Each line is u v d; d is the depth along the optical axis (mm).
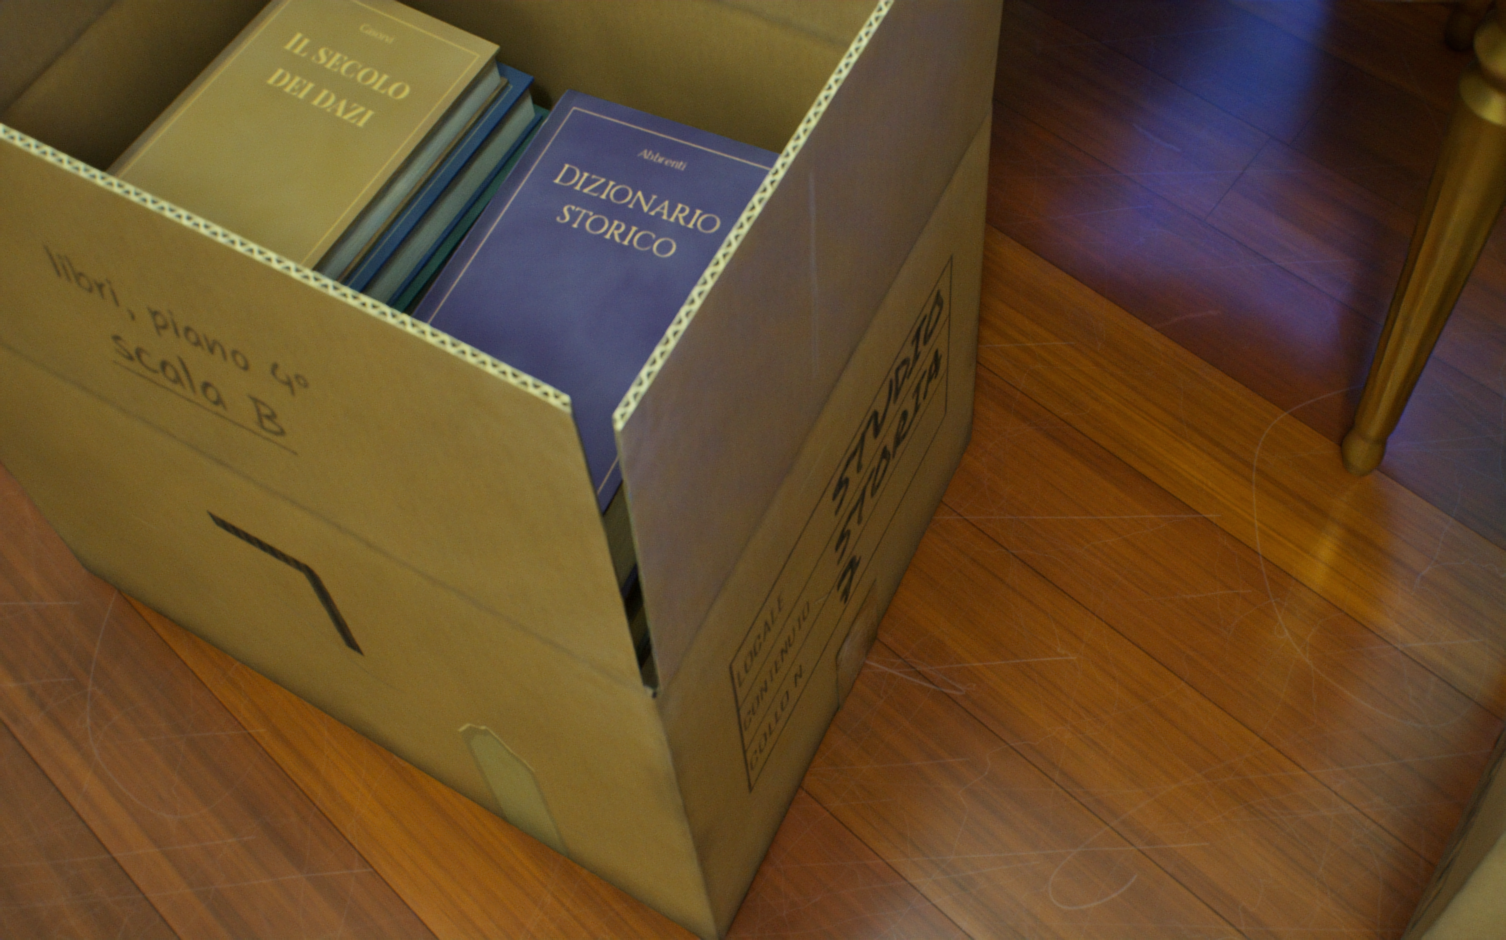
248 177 769
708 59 783
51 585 902
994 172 1028
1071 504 886
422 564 578
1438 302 755
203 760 835
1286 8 1094
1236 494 882
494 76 820
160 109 837
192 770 832
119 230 503
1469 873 598
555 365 695
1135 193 1010
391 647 679
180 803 822
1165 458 898
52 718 855
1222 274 969
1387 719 803
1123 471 895
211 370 550
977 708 821
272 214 755
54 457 755
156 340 557
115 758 839
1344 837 771
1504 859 570
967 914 763
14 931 790
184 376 569
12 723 855
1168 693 819
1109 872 769
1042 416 920
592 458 664
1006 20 1106
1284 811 780
